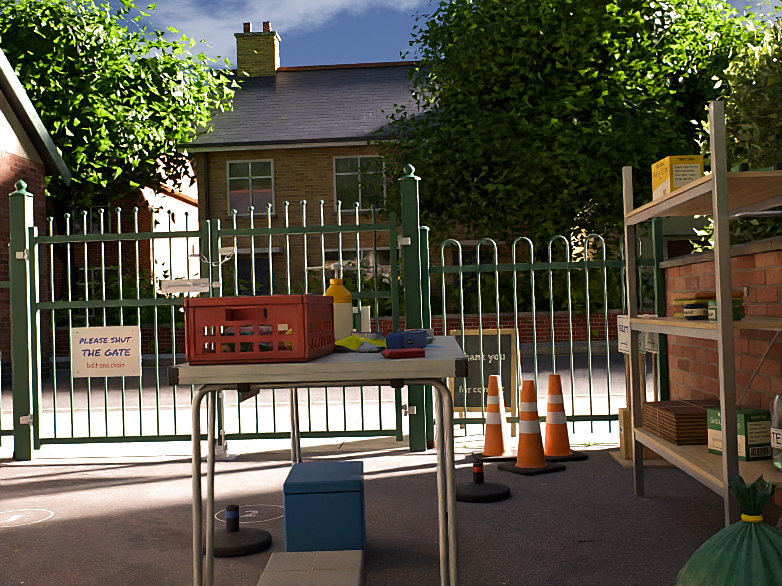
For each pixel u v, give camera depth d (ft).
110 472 15.392
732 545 5.702
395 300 16.468
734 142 16.685
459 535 10.442
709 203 10.732
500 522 10.998
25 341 17.001
